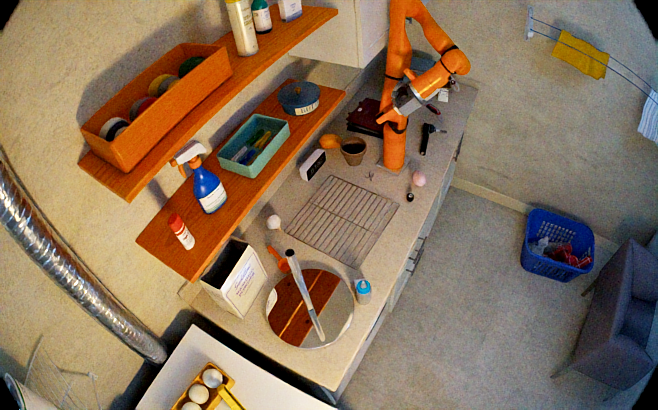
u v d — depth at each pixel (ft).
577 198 6.651
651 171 4.666
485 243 7.612
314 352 3.687
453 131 5.562
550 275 6.698
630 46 3.379
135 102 2.216
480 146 7.361
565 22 4.180
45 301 2.187
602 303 4.604
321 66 5.106
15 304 1.818
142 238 3.123
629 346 3.342
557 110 5.582
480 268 7.257
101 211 2.652
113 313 2.634
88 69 2.048
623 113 4.507
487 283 7.019
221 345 3.604
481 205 8.252
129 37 2.268
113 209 2.776
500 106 6.344
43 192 2.016
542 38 4.736
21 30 1.211
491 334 6.319
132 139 2.005
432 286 7.158
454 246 7.668
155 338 3.362
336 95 4.126
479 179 8.066
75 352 2.585
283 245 4.566
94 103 2.235
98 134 2.230
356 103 6.188
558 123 5.763
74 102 2.049
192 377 3.373
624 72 3.910
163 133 2.231
